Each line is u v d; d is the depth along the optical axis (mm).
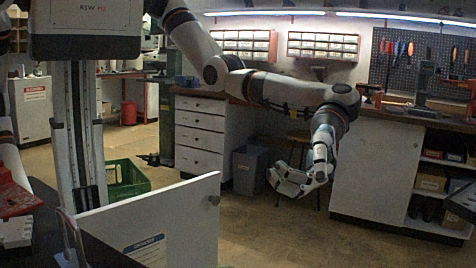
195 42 715
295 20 2552
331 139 411
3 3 528
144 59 4822
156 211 684
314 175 351
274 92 589
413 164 1751
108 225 589
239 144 2665
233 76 651
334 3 2356
